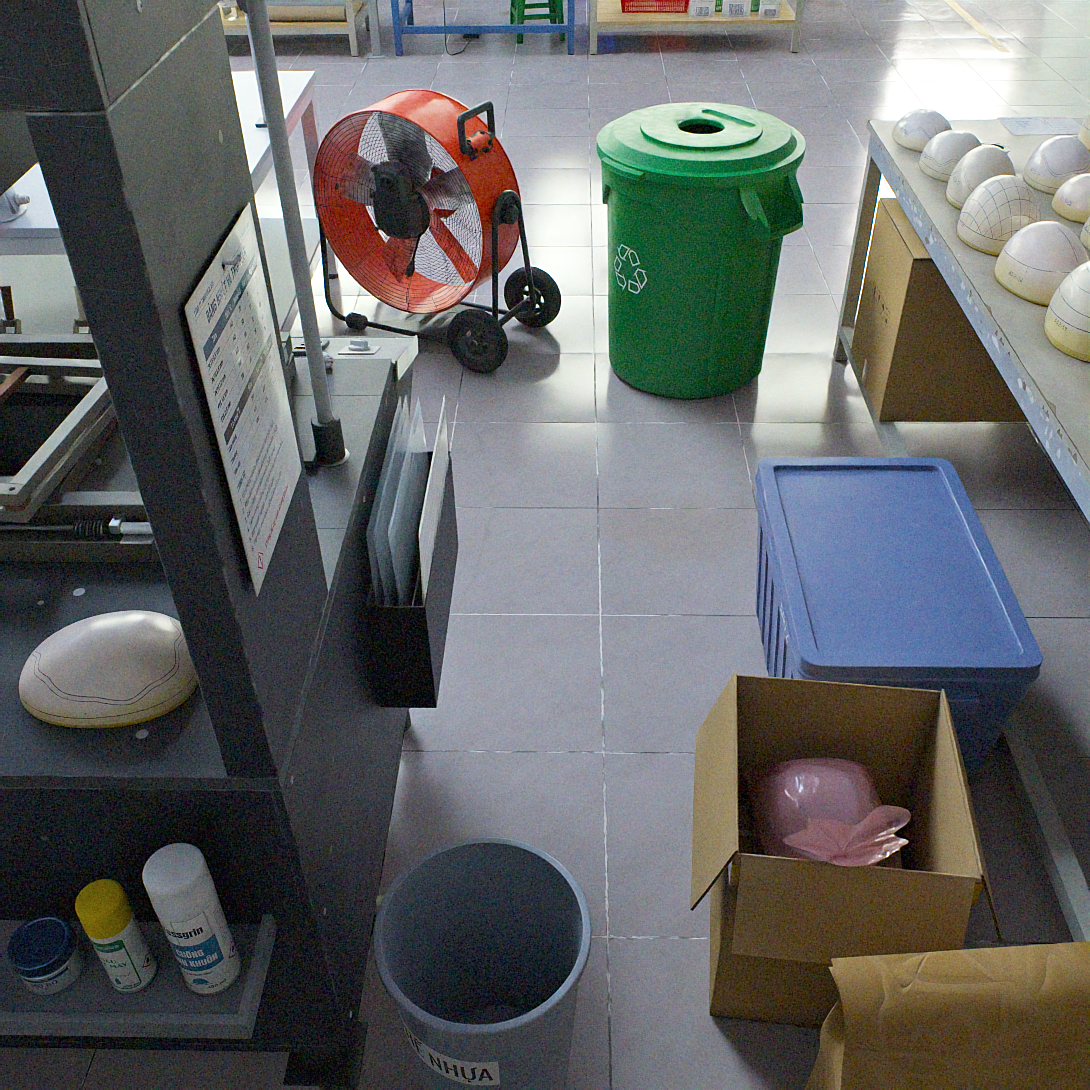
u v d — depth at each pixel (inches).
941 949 60.87
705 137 117.38
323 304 152.96
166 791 45.06
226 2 247.29
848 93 223.88
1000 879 79.53
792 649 77.75
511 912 66.44
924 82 228.93
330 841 53.72
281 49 255.78
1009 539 110.12
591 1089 68.23
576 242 168.11
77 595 53.31
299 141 205.79
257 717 42.04
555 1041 59.73
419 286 146.88
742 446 123.84
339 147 137.92
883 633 77.73
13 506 52.67
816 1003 68.68
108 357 32.19
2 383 61.10
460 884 64.68
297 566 47.10
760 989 68.61
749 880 60.97
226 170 37.31
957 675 74.94
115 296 30.93
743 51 249.01
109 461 59.87
